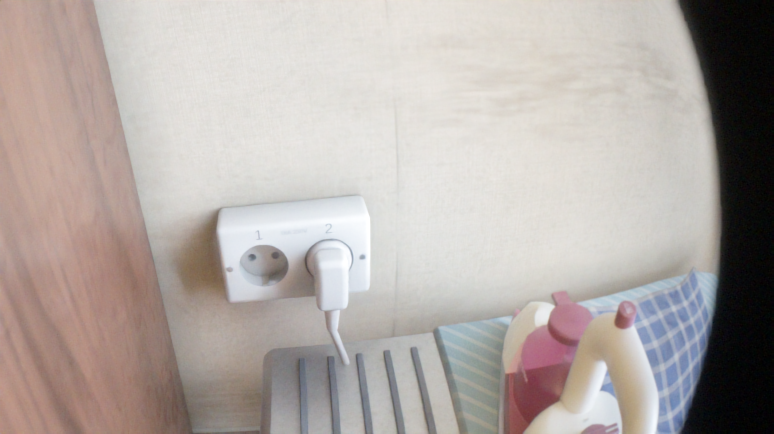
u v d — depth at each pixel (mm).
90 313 338
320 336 521
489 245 442
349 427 397
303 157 440
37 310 270
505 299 464
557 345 335
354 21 380
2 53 256
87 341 328
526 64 360
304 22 389
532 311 351
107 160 398
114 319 380
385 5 369
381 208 447
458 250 451
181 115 442
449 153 412
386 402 408
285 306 511
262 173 453
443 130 404
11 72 264
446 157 414
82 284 330
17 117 267
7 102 258
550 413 266
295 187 453
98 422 331
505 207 422
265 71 413
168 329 528
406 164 425
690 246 371
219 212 468
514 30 350
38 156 288
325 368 460
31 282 267
